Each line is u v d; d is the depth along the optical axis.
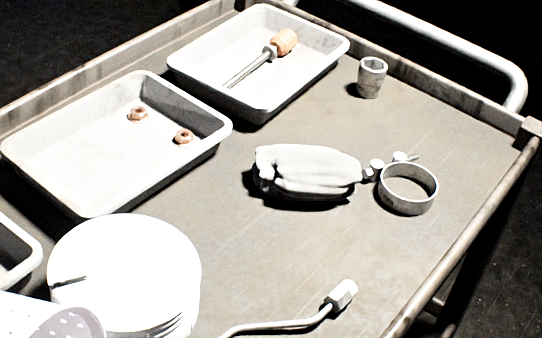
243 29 0.966
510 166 0.833
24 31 2.530
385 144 0.837
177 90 0.808
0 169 0.729
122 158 0.759
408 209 0.744
